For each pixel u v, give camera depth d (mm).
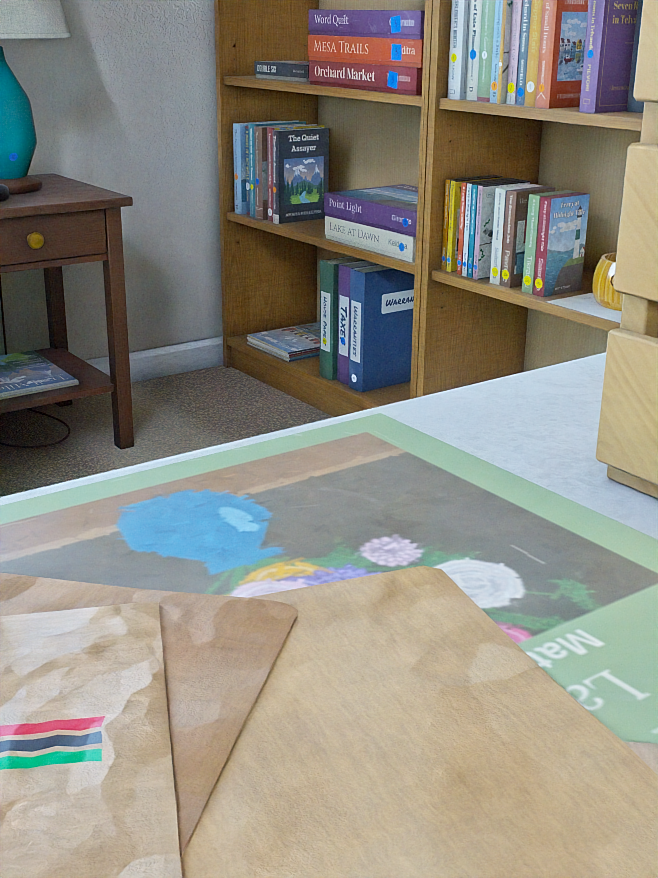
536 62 2021
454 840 300
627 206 496
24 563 451
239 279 3083
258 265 3106
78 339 2896
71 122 2711
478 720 350
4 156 2343
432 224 2313
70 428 2684
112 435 2643
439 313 2401
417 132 2750
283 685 369
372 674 376
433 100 2223
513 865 291
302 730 344
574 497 532
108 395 2915
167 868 285
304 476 538
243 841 299
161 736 337
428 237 2321
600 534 482
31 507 502
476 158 2330
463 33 2158
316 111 3067
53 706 351
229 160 2952
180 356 3080
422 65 2271
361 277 2585
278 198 2816
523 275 2168
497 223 2198
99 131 2760
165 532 479
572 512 503
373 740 340
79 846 292
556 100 2020
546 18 1970
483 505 509
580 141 2336
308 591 428
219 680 369
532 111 2028
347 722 348
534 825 305
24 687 361
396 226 2444
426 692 366
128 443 2562
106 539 472
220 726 344
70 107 2698
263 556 459
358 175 2979
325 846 297
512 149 2383
